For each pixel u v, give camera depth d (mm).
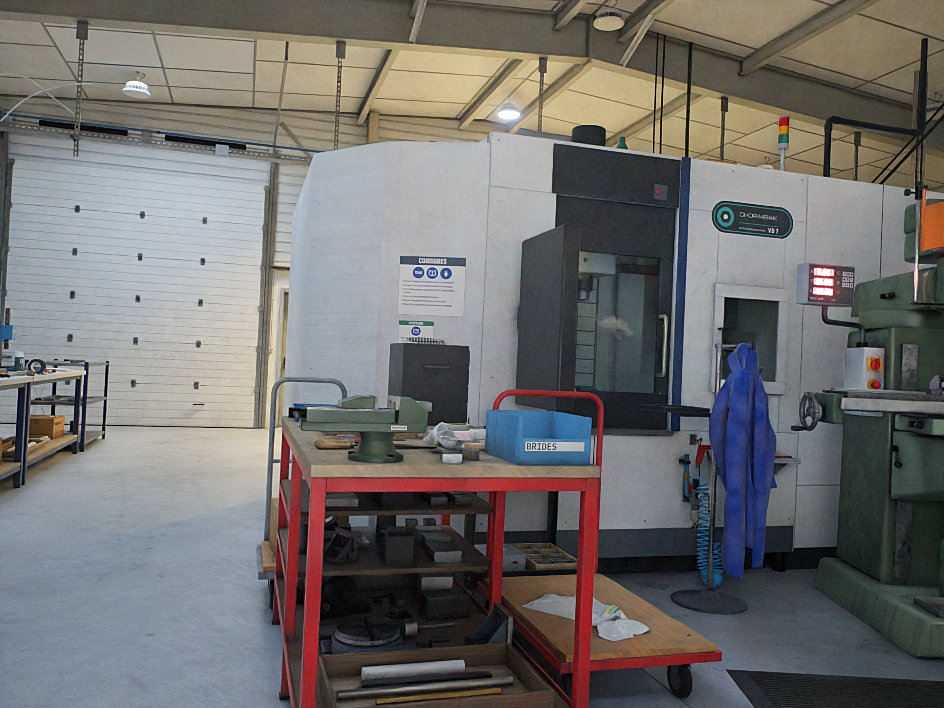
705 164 4261
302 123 11813
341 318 4087
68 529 4662
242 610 3336
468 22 8404
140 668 2682
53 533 4547
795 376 4427
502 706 1991
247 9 7740
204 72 10104
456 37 8364
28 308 10650
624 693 2658
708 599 3706
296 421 2968
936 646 3119
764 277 4369
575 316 3383
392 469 1859
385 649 2283
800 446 4435
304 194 4884
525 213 3956
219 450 8748
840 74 9431
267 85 10682
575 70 10131
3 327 6236
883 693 2734
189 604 3384
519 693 2007
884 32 8321
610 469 4089
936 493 3263
